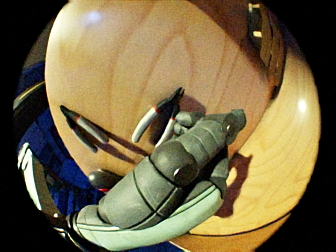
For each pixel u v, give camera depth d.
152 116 0.146
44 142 0.811
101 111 0.137
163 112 0.163
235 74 0.141
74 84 0.096
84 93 0.111
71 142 0.155
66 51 0.058
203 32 0.093
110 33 0.073
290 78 0.093
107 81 0.113
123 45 0.090
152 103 0.149
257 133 0.276
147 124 0.151
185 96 0.153
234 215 0.236
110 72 0.107
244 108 0.201
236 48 0.109
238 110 0.066
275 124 0.193
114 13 0.053
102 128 0.155
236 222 0.196
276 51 0.069
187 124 0.111
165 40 0.097
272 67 0.099
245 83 0.156
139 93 0.136
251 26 0.064
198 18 0.077
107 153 0.196
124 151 0.201
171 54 0.111
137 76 0.120
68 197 1.665
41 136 0.722
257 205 0.155
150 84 0.131
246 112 0.212
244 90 0.167
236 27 0.080
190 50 0.110
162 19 0.076
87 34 0.060
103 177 0.196
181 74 0.131
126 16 0.063
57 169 1.106
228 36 0.095
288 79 0.105
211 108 0.178
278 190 0.097
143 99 0.142
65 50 0.056
